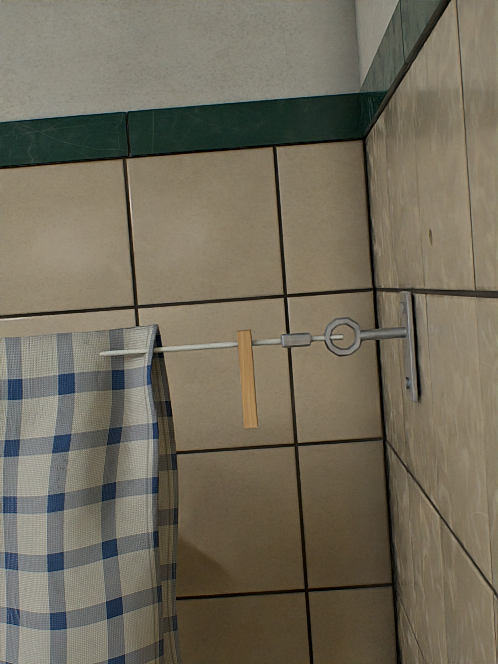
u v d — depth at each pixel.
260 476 0.920
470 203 0.447
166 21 0.899
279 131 0.898
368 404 0.913
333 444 0.917
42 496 0.653
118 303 0.915
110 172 0.908
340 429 0.915
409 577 0.791
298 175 0.904
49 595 0.649
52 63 0.904
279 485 0.920
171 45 0.900
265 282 0.910
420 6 0.522
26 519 0.659
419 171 0.587
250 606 0.927
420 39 0.536
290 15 0.895
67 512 0.651
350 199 0.903
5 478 0.668
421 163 0.577
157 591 0.675
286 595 0.925
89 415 0.662
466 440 0.498
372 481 0.917
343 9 0.894
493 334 0.417
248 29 0.897
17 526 0.664
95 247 0.912
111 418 0.675
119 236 0.911
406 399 0.733
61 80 0.905
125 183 0.910
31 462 0.660
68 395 0.661
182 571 0.927
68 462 0.654
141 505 0.675
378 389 0.912
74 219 0.912
